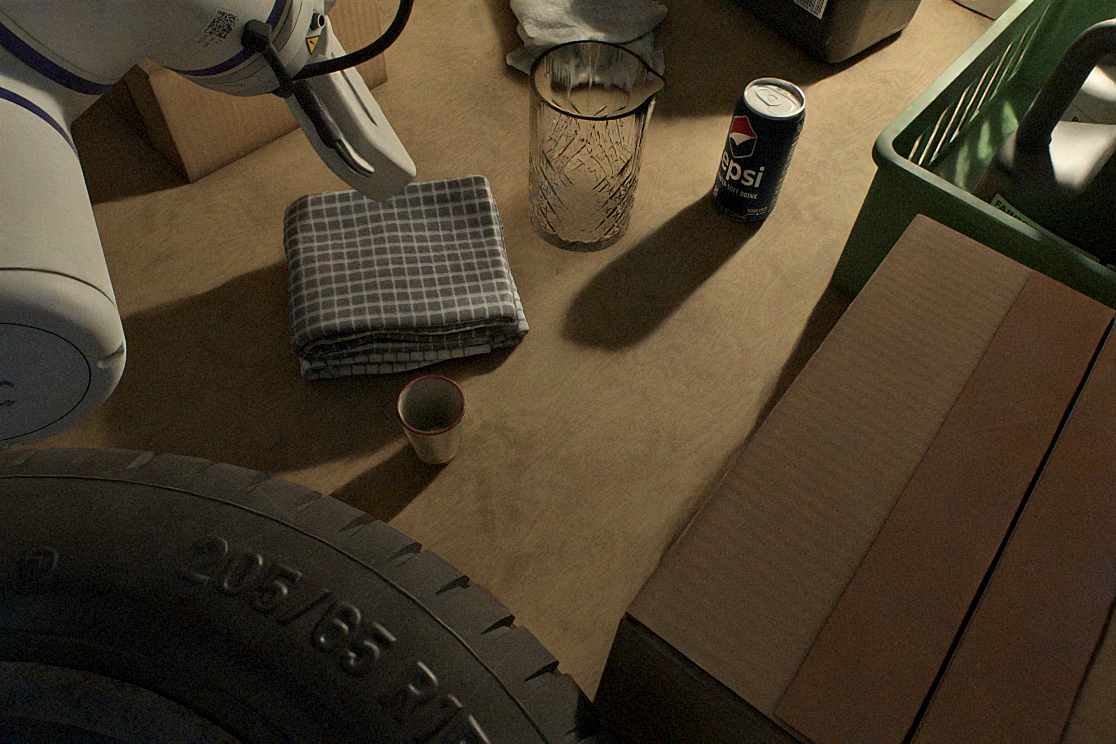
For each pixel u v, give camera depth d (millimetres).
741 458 430
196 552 381
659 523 622
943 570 399
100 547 380
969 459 433
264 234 761
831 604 389
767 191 762
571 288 743
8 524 384
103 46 396
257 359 685
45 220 332
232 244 752
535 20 927
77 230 348
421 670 358
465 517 617
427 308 642
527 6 936
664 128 869
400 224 684
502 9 970
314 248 665
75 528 385
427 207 695
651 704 435
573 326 720
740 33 967
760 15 962
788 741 359
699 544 402
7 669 358
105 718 354
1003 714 363
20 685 356
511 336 690
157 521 389
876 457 433
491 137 848
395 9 960
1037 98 654
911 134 675
